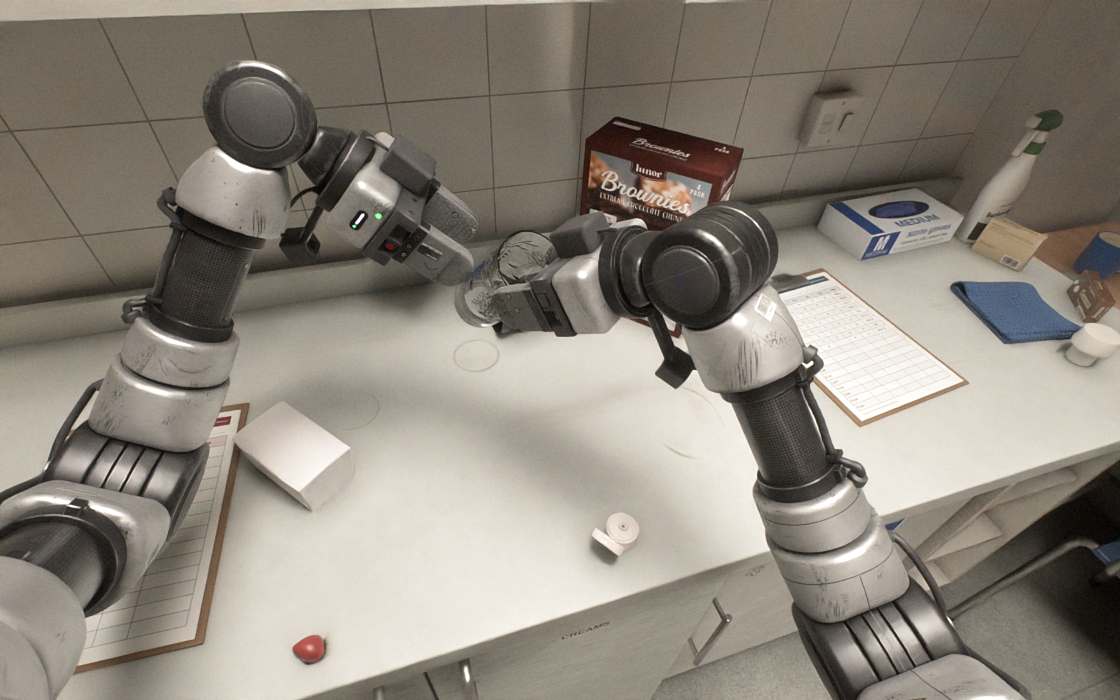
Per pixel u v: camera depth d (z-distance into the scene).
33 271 0.780
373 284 0.925
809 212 1.120
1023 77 1.096
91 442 0.393
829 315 0.926
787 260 1.048
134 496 0.385
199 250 0.389
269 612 0.557
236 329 0.856
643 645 0.829
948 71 1.023
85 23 0.615
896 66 0.980
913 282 1.011
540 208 0.961
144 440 0.405
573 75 0.819
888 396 0.797
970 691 0.300
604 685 0.937
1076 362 0.860
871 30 0.916
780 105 0.964
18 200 0.714
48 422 0.716
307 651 0.512
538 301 0.420
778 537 0.383
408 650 0.536
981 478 0.705
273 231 0.405
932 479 0.701
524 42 0.767
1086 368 0.861
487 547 0.615
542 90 0.820
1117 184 1.454
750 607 1.021
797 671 1.342
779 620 1.180
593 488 0.674
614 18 0.781
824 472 0.366
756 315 0.341
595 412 0.761
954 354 0.873
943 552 1.200
